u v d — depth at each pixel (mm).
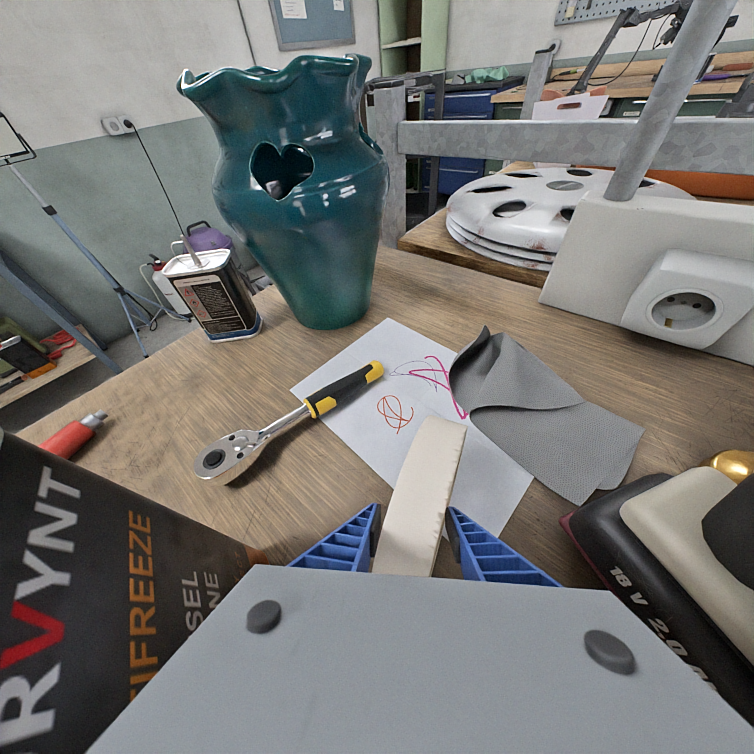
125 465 276
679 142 275
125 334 1986
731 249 243
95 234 1663
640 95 1592
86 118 1459
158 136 1690
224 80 197
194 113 1770
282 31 1929
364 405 296
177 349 392
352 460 257
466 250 502
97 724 61
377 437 269
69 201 1533
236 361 363
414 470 134
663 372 288
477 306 391
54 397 1627
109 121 1492
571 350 320
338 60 198
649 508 146
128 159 1636
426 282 445
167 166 1779
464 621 51
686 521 140
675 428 247
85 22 1338
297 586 60
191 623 103
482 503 221
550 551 197
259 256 297
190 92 201
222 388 333
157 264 1812
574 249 317
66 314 1666
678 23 1416
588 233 300
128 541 95
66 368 1451
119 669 71
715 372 281
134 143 1627
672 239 262
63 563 72
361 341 364
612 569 167
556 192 489
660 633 149
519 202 528
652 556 152
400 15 2518
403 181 504
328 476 249
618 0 1827
